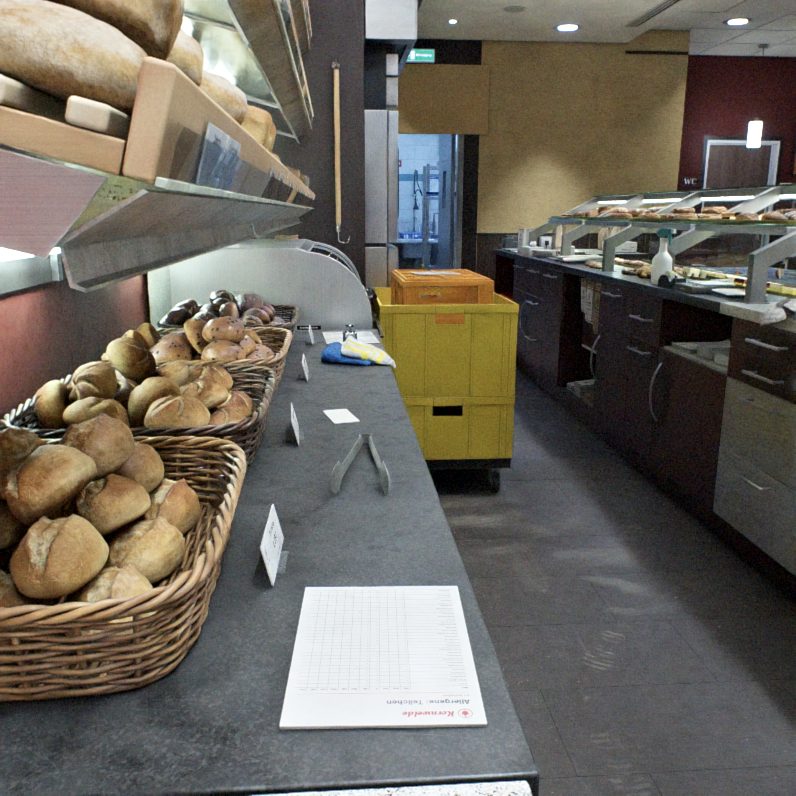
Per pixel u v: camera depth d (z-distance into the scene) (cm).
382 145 393.6
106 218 46.2
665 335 347.1
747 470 275.1
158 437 95.6
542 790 173.6
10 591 62.9
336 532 89.1
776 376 256.1
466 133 777.4
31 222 44.8
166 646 61.2
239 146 73.6
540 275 548.5
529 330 582.0
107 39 47.3
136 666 58.5
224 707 57.6
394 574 78.8
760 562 278.8
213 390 119.0
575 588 266.9
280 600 73.4
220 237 112.4
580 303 498.8
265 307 217.3
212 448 95.2
